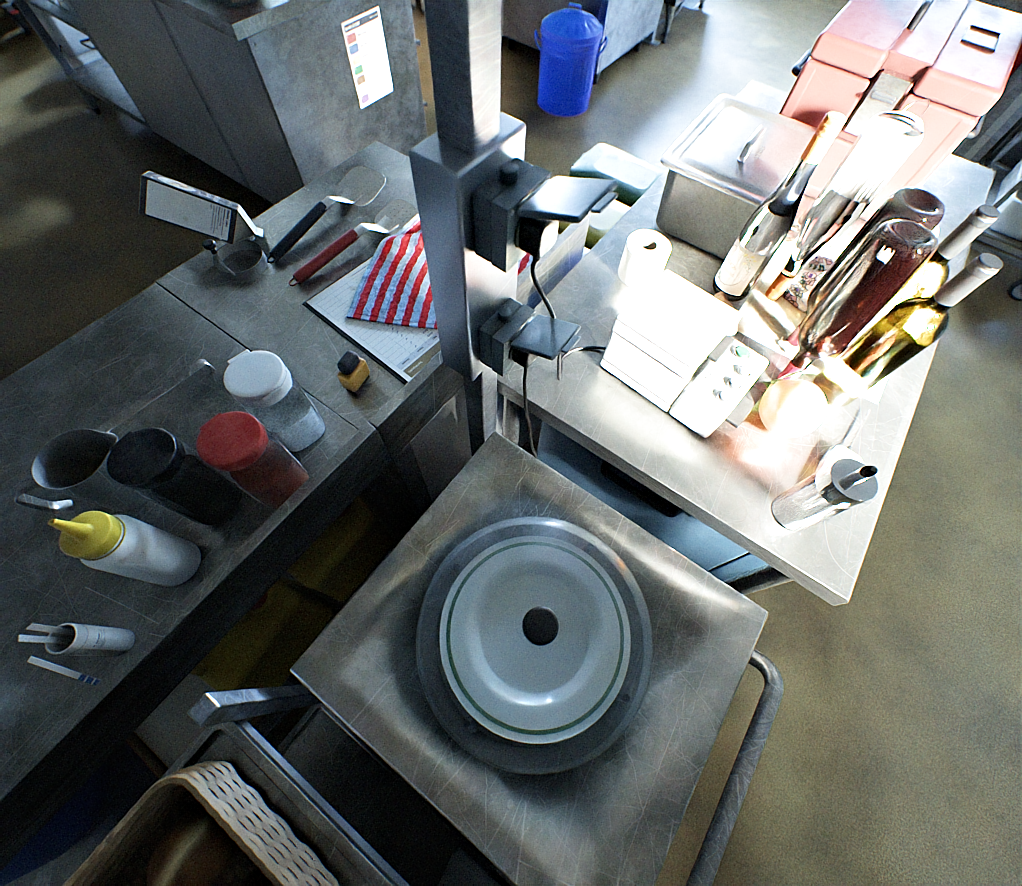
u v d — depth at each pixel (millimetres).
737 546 965
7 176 2324
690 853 1219
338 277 926
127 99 2341
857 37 869
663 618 653
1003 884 1221
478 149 411
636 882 520
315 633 1182
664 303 724
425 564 672
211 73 1632
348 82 1731
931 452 1832
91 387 782
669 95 2996
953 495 1748
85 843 1006
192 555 638
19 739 554
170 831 457
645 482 758
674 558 694
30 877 977
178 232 2199
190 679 1143
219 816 438
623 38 2922
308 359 830
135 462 549
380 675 603
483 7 329
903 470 1787
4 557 649
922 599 1560
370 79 1796
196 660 624
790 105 982
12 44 2899
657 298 728
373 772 798
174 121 2077
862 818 1272
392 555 676
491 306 591
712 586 678
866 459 767
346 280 917
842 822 1266
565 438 1073
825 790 1298
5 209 2214
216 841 454
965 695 1428
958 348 2095
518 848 529
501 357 609
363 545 1144
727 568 1064
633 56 3214
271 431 681
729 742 1340
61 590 632
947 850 1248
